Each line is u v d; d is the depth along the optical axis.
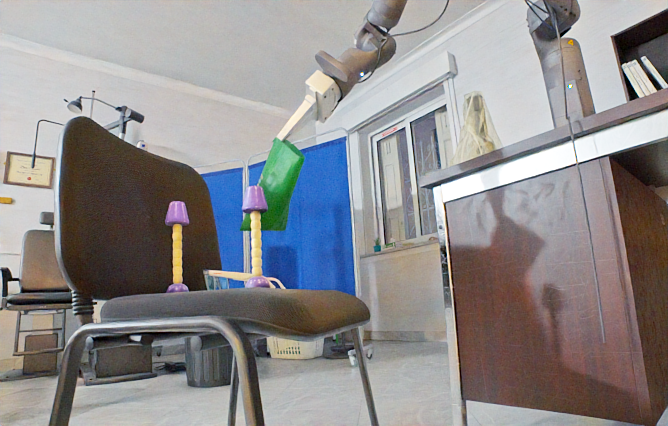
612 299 0.675
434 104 4.263
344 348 3.213
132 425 1.473
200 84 4.596
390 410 1.572
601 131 0.698
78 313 0.605
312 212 3.283
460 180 0.963
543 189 0.799
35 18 3.205
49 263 3.252
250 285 0.627
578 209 0.737
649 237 0.850
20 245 3.243
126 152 0.822
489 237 0.899
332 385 2.154
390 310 4.387
